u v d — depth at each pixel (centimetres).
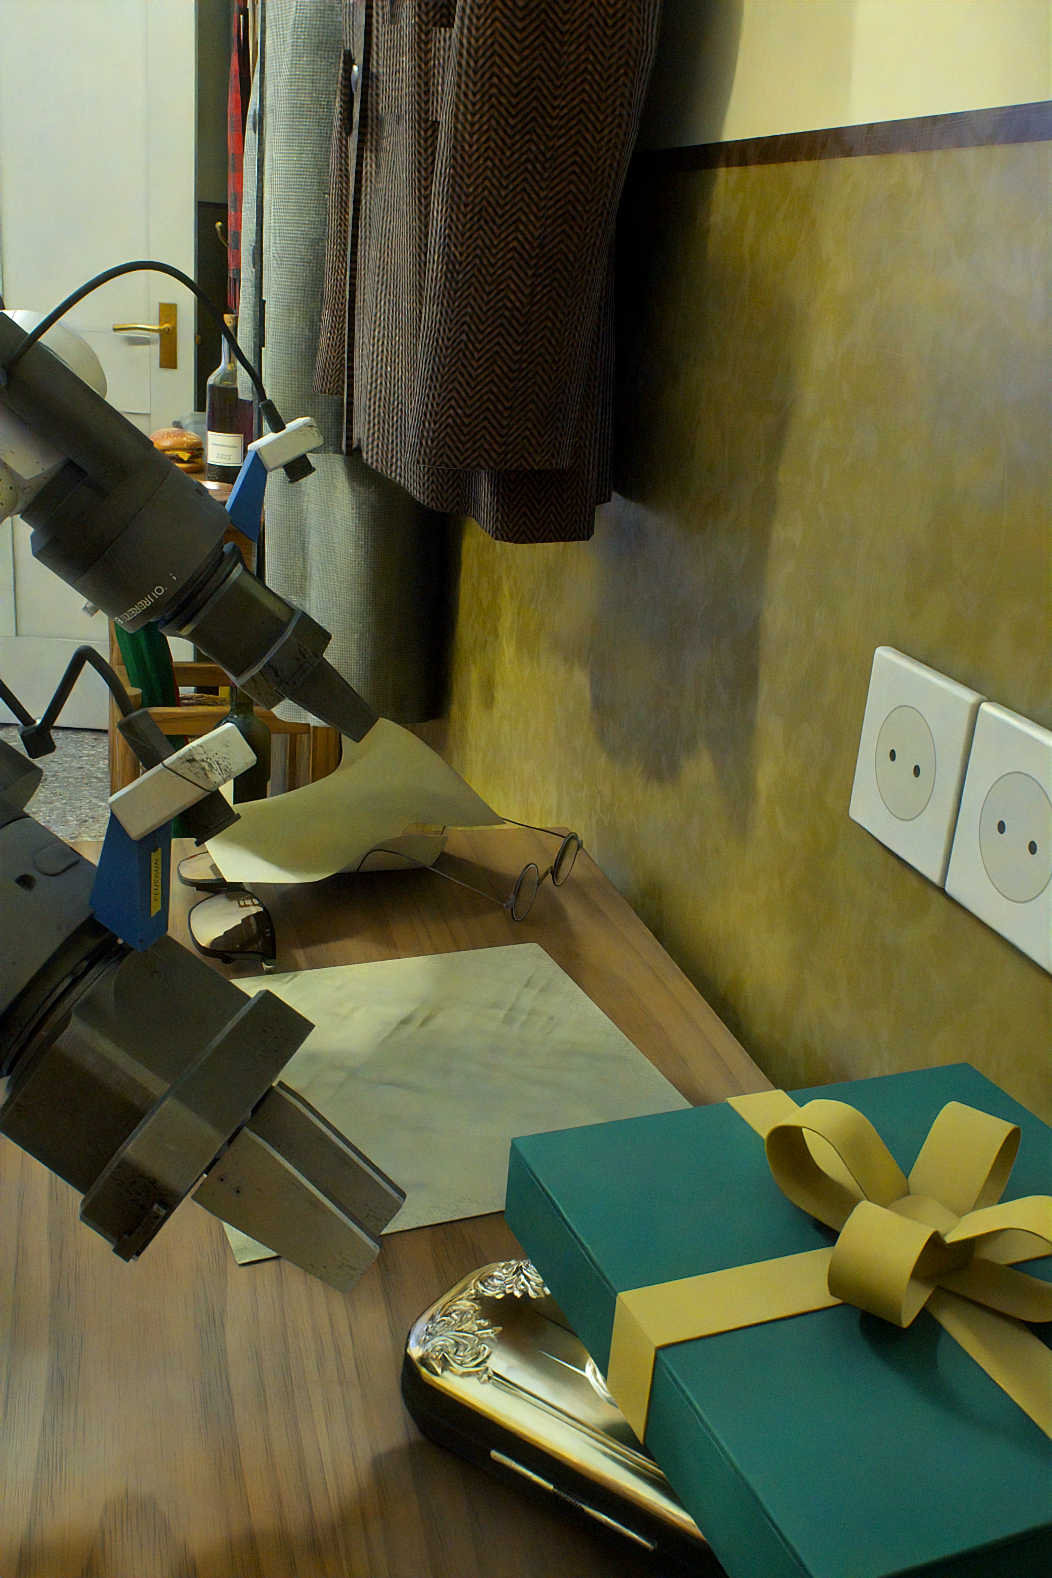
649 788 96.6
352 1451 49.9
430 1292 57.8
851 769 70.7
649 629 96.0
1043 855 54.9
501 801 132.1
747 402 81.0
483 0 79.4
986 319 59.3
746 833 82.3
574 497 92.6
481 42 80.2
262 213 150.6
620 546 100.9
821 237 72.4
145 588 78.1
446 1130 68.4
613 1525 45.7
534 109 81.8
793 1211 44.0
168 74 331.2
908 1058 66.3
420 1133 68.0
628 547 99.4
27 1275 57.0
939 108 62.2
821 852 73.8
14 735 376.2
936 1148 43.3
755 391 80.0
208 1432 50.2
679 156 89.5
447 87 82.9
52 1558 45.0
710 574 86.3
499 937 88.4
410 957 85.0
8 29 329.1
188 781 45.1
